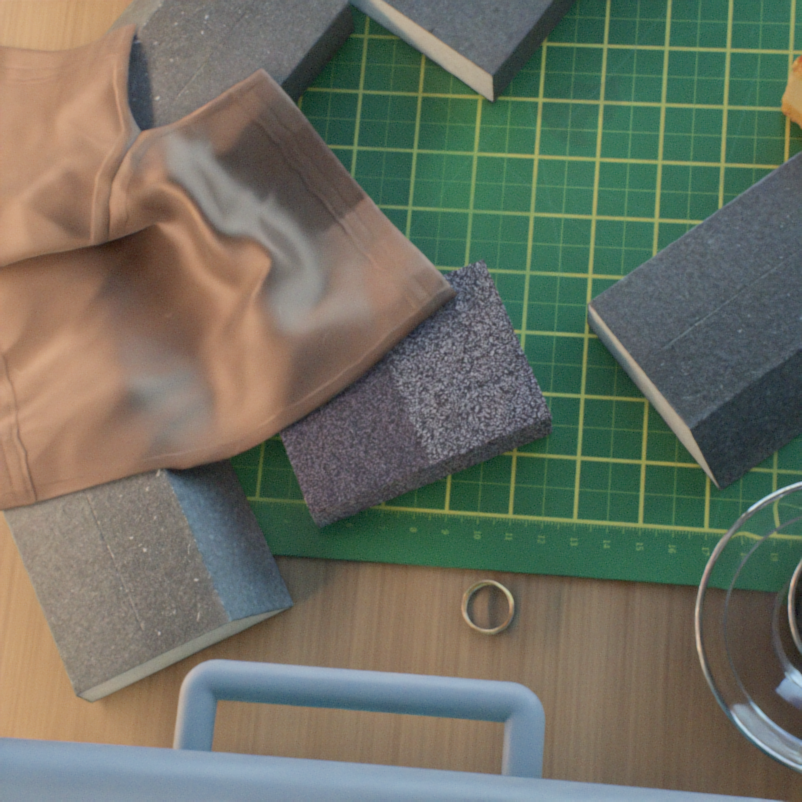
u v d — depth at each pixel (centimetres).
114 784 45.3
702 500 71.2
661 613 70.4
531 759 54.0
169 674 71.1
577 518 71.3
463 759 69.4
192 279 75.0
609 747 69.1
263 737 70.2
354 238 74.1
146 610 69.0
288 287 72.6
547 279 74.1
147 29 75.7
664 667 69.8
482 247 74.7
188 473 71.1
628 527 71.1
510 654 70.4
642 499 71.4
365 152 76.3
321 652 70.9
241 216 73.2
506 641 70.5
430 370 70.7
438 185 75.6
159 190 72.4
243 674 55.2
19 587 72.5
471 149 76.0
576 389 72.8
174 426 71.0
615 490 71.5
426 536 71.6
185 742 54.8
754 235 71.3
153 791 45.2
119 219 73.3
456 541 71.5
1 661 71.8
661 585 70.7
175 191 72.2
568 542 71.1
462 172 75.7
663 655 69.9
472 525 71.6
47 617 69.3
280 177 74.6
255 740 70.2
